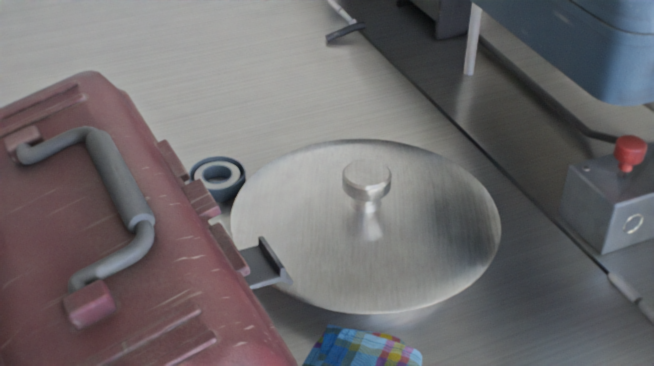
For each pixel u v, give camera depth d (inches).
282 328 24.94
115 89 23.66
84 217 18.74
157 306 16.33
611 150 32.60
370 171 26.86
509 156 32.24
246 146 32.72
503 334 24.78
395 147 30.98
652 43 23.19
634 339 24.64
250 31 40.77
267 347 15.61
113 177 18.53
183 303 16.25
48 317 16.70
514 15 28.01
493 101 35.54
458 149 32.61
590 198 27.30
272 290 26.24
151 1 43.51
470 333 24.81
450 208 27.73
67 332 16.30
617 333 24.83
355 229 26.61
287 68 37.79
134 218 17.48
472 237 26.78
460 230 26.93
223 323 15.78
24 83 36.61
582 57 25.06
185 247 17.56
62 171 20.17
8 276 17.86
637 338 24.67
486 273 26.91
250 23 41.47
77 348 15.94
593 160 28.17
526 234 28.49
